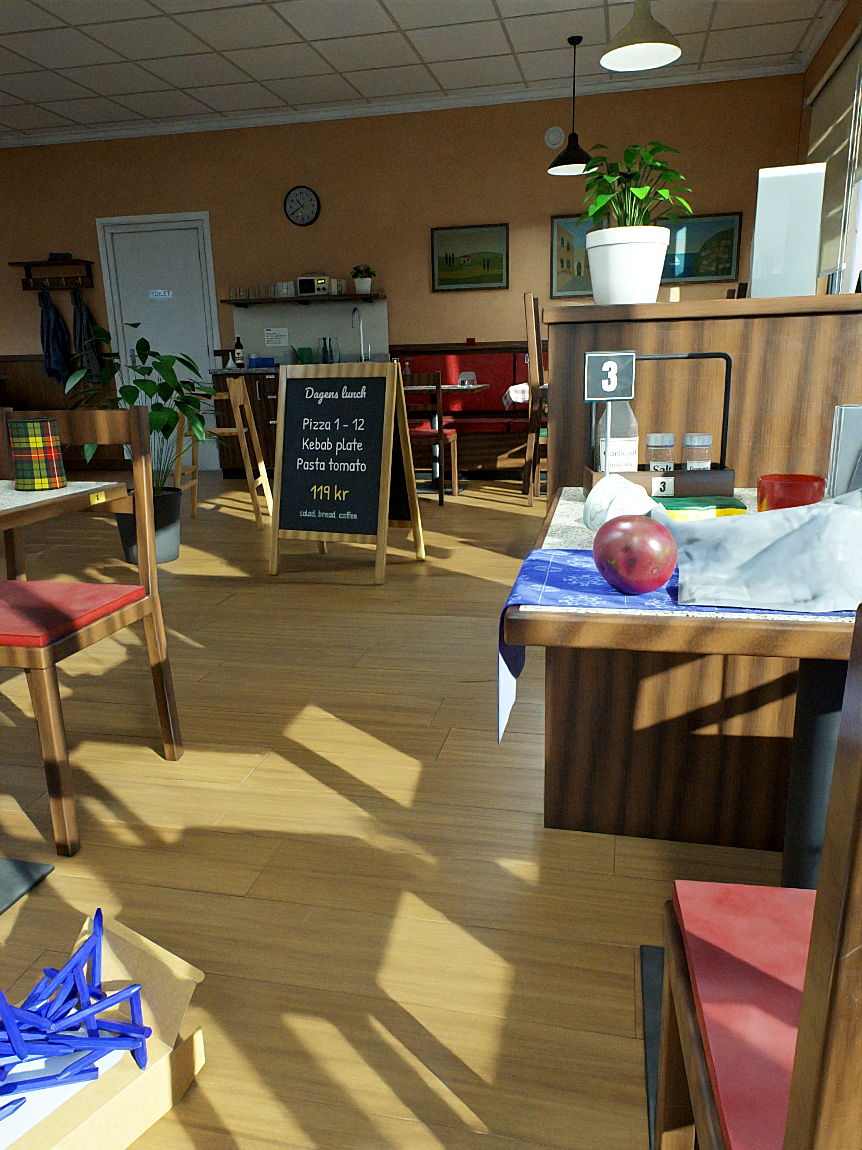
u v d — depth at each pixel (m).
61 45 5.171
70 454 7.859
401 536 4.592
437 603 3.324
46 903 1.537
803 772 1.015
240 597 3.486
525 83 6.075
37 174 7.255
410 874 1.588
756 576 0.750
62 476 1.486
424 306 6.795
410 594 3.461
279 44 5.212
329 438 3.703
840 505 0.742
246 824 1.775
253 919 1.474
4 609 1.748
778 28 5.212
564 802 1.705
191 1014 1.266
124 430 1.890
